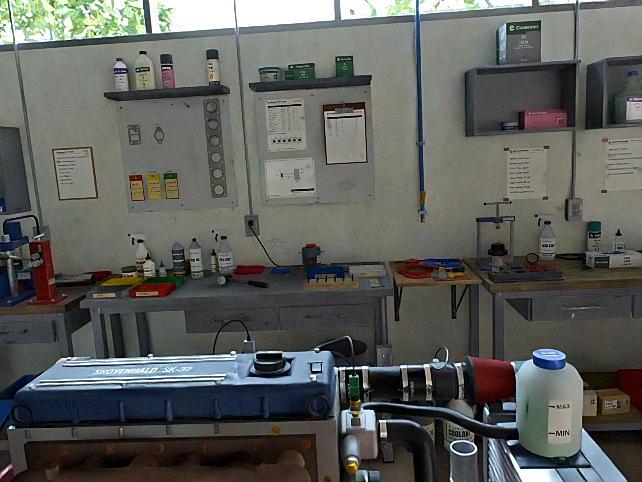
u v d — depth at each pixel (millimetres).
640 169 2867
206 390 968
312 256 2854
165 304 2497
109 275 3062
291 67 2834
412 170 2933
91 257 3115
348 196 2937
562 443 914
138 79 2848
